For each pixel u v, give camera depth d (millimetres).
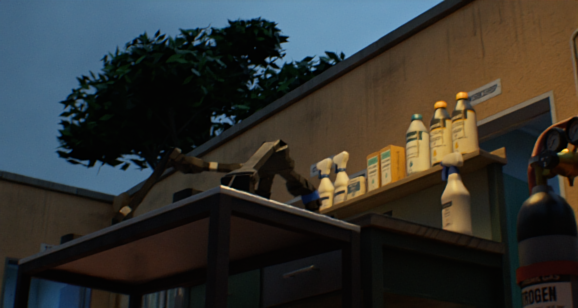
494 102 4463
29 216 8093
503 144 5696
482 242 2326
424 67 5040
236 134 6860
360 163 5350
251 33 15475
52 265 2309
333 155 5623
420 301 2225
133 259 2365
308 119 6007
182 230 2046
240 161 6721
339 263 2149
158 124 15619
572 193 3872
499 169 2513
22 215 8046
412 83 5101
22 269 2433
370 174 2920
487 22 4660
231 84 15794
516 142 5811
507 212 5160
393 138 5127
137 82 13073
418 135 2761
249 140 6679
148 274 2566
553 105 4104
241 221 1963
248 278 2514
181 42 12959
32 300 10549
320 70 13560
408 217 2806
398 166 2839
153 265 2438
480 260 2327
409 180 2689
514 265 5049
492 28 4614
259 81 15766
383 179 2846
